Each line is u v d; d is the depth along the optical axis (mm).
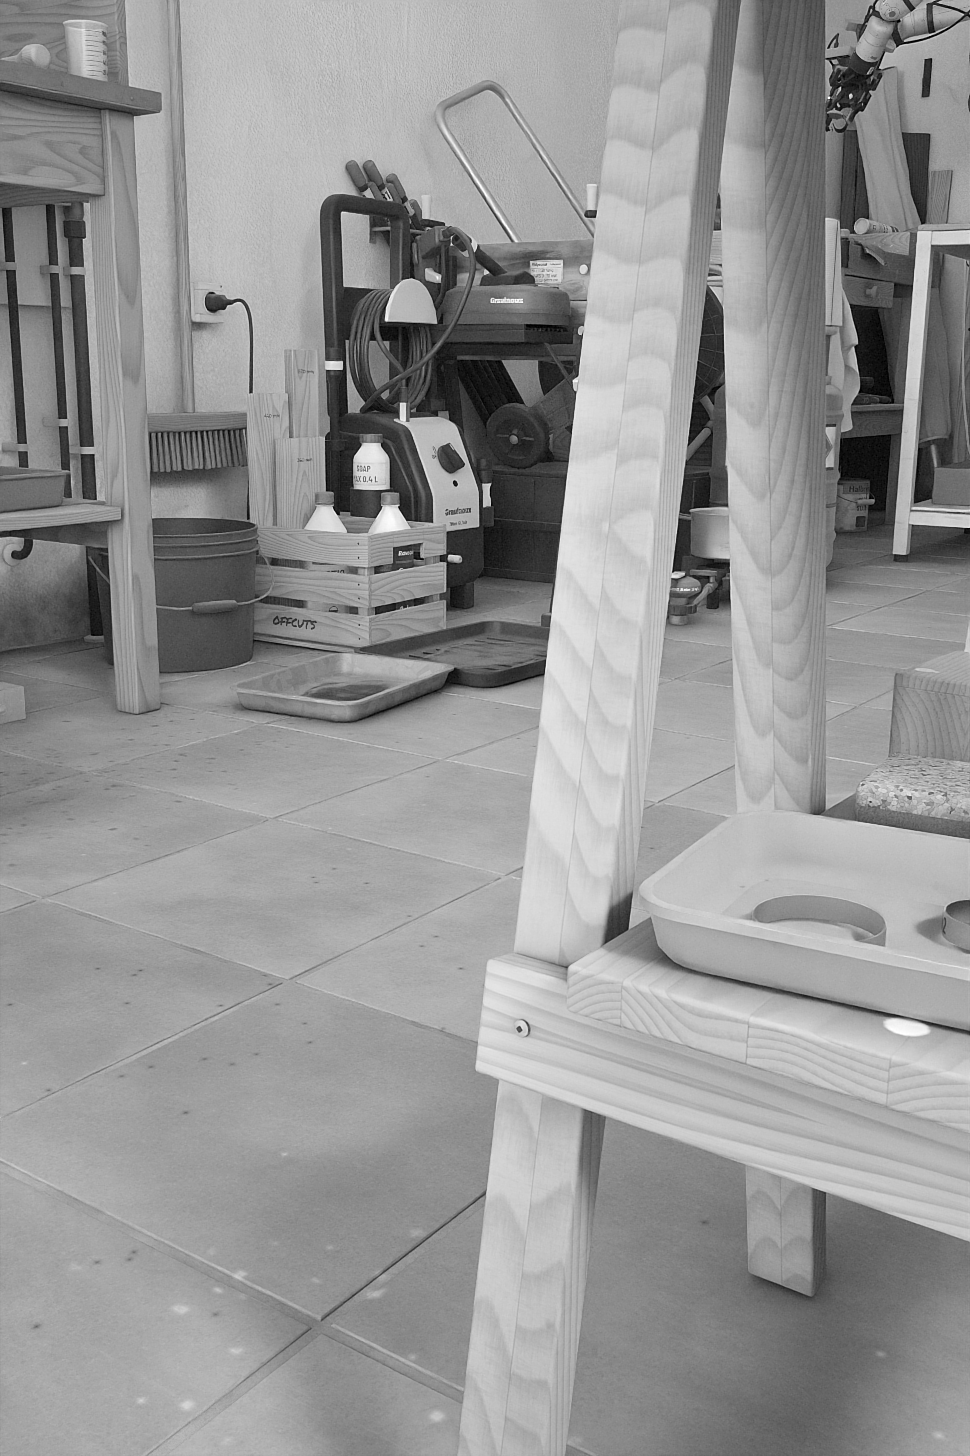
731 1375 748
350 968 1247
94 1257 841
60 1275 824
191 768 1860
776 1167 483
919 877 570
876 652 2676
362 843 1574
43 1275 824
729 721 2139
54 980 1217
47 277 2540
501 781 1816
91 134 1934
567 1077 529
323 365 3178
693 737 2044
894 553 3952
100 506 2065
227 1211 887
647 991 488
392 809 1696
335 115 3096
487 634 2778
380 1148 961
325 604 2657
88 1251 846
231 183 2882
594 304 535
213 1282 819
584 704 542
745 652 681
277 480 2677
